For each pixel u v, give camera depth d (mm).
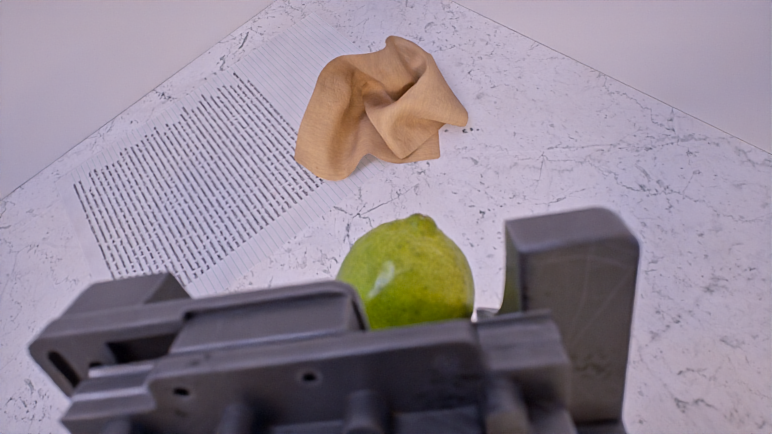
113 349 80
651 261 391
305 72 595
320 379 65
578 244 74
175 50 627
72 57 547
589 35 479
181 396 68
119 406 71
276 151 536
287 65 609
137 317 77
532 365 63
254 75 611
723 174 418
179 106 609
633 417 338
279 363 63
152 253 497
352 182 493
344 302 73
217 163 545
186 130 583
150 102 625
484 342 67
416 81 502
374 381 65
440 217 451
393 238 164
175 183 541
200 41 644
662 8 400
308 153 478
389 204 470
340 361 63
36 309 490
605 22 453
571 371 90
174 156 564
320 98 461
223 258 476
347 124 526
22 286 509
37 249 532
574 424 99
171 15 597
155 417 70
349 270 165
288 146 536
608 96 485
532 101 501
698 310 365
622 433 95
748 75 384
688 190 417
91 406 72
